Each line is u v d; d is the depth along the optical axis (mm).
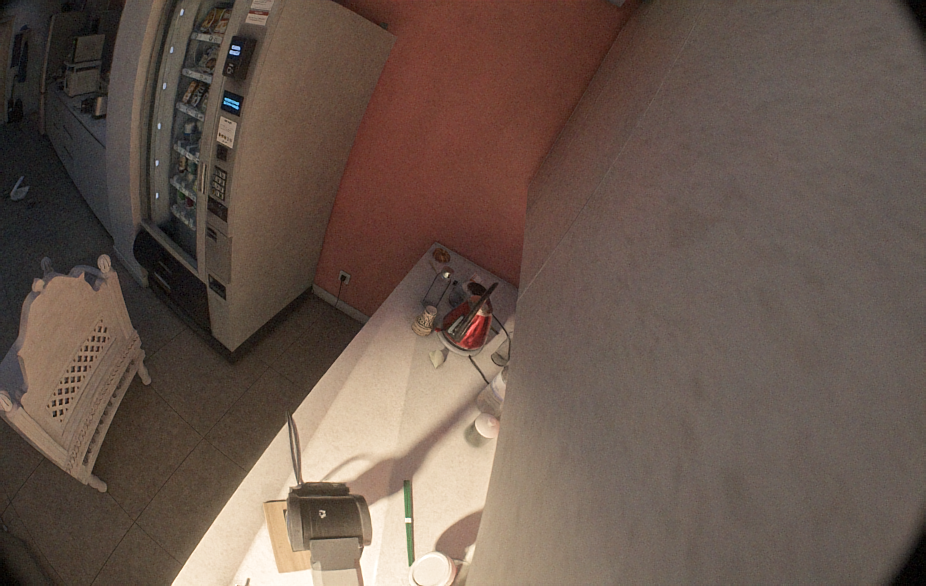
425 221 1769
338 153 1475
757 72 112
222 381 1367
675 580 52
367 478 652
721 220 128
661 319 148
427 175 1640
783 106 88
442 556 468
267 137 925
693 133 186
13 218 731
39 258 876
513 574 122
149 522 619
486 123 1439
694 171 170
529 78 1282
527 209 1014
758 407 67
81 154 1148
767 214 94
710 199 143
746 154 118
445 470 761
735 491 57
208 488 922
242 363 1519
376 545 523
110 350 750
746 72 125
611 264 243
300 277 1841
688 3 271
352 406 797
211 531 369
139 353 969
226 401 1300
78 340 535
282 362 1672
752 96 117
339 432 717
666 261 167
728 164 134
